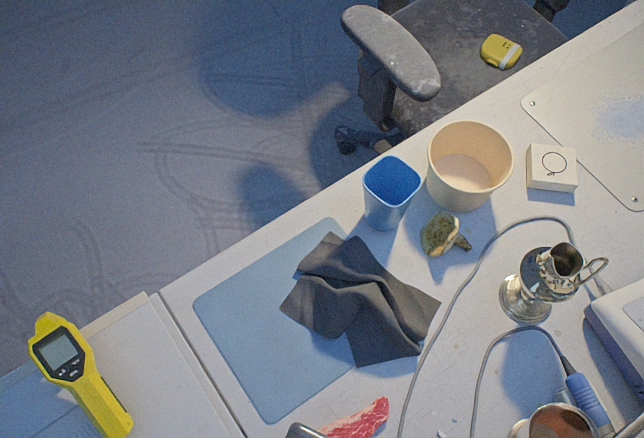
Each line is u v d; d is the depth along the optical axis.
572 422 0.636
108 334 0.729
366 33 1.071
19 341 1.578
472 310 0.752
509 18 1.367
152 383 0.703
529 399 0.704
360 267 0.760
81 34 2.057
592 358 0.726
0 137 1.865
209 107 1.922
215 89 1.955
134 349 0.721
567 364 0.684
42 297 1.633
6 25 2.073
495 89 0.909
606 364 0.723
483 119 0.883
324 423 0.690
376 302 0.700
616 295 0.708
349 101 1.937
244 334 0.734
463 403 0.702
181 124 1.892
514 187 0.832
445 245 0.750
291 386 0.707
